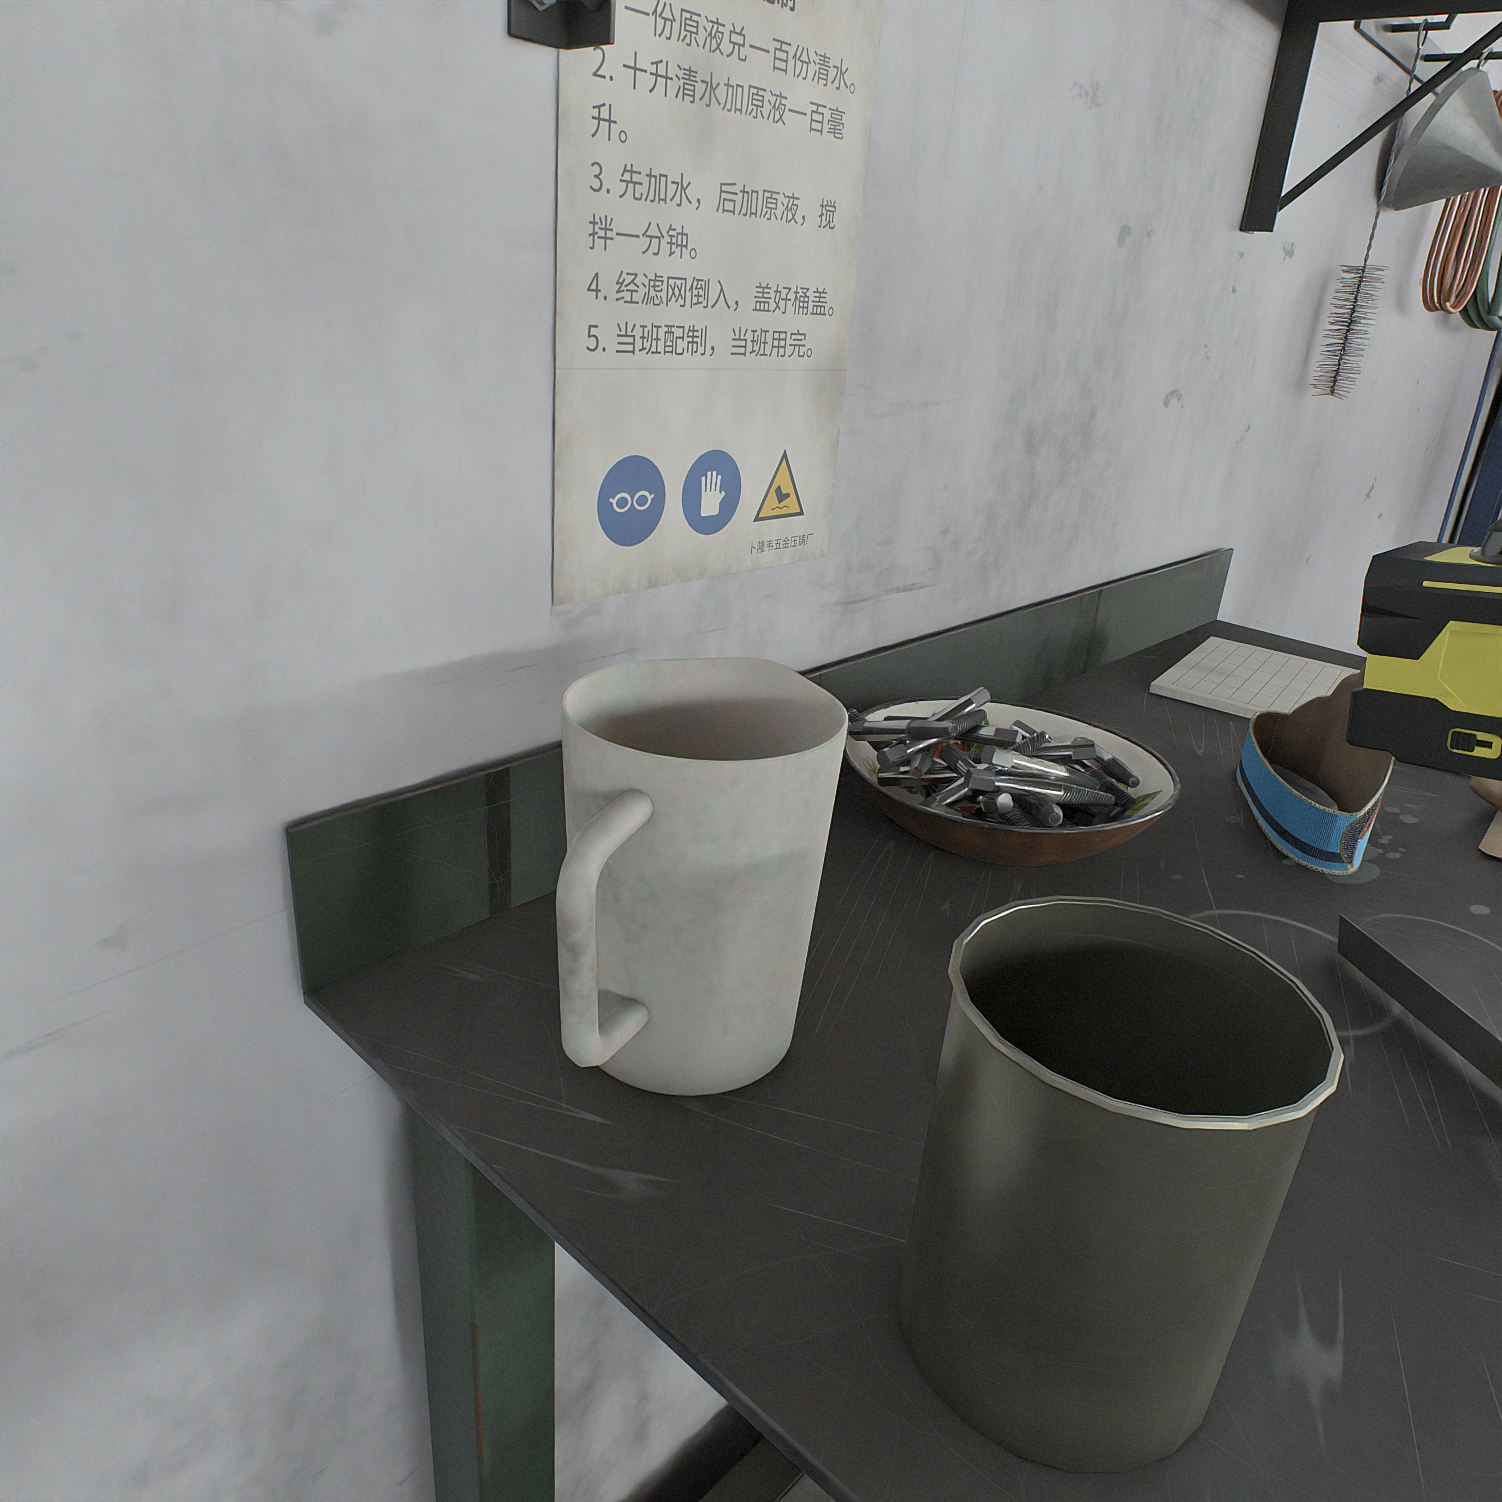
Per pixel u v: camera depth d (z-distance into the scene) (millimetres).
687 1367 882
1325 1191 412
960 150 645
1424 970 564
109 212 342
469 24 407
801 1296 351
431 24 397
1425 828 731
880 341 647
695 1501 977
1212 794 757
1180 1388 294
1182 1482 302
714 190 517
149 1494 515
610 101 461
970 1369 307
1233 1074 332
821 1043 472
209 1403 526
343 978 488
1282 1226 394
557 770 545
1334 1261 380
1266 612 1394
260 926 465
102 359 354
